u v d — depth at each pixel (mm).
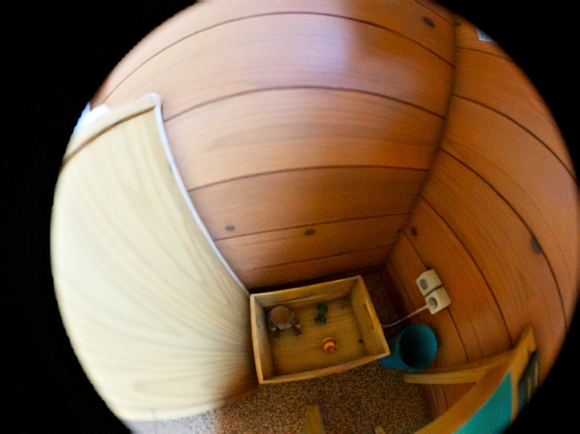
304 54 150
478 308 262
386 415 353
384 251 681
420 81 191
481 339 228
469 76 113
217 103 182
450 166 313
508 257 183
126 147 84
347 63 171
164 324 151
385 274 745
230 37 84
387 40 120
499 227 205
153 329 124
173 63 73
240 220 395
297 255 560
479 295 265
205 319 276
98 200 54
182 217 258
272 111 226
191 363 173
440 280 416
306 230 479
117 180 83
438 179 370
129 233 115
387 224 543
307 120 254
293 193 375
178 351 156
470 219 289
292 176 341
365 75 192
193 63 98
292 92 206
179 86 121
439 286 420
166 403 67
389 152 335
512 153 122
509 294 171
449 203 350
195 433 187
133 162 107
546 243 76
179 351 159
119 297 80
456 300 346
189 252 274
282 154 297
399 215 520
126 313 84
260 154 285
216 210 352
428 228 453
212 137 227
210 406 150
